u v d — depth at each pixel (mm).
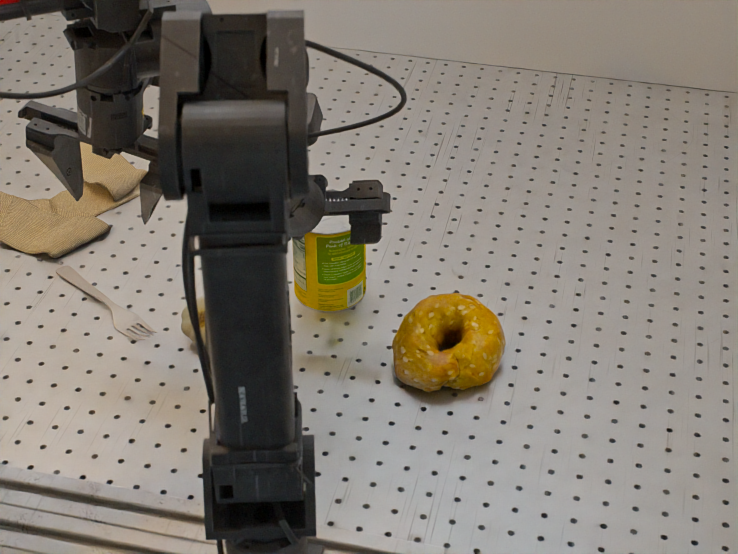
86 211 1360
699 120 1524
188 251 788
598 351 1180
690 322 1214
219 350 764
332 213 1103
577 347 1184
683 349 1182
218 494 841
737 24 1521
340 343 1189
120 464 1062
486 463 1063
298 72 693
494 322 1152
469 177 1421
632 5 1537
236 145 670
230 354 766
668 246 1315
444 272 1278
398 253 1308
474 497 1032
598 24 1564
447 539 996
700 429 1097
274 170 675
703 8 1518
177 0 1003
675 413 1113
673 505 1026
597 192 1397
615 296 1247
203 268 725
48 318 1218
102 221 1321
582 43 1586
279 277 731
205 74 754
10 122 1518
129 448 1077
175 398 1127
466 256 1300
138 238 1325
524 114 1535
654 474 1053
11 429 1095
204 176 675
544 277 1272
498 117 1529
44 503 974
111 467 1059
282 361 773
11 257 1298
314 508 853
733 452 1074
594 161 1449
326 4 1639
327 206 1094
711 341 1192
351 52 1666
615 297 1246
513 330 1204
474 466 1060
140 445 1080
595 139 1488
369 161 1448
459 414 1111
